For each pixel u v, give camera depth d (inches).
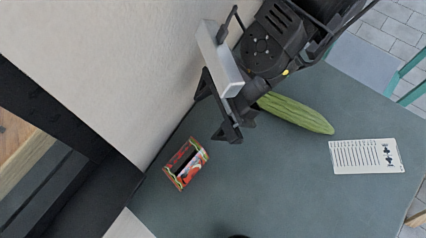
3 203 17.48
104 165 19.20
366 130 20.53
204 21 13.03
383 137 20.30
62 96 10.41
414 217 49.65
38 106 12.72
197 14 15.73
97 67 11.12
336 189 19.28
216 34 12.74
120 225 22.29
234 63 12.61
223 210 19.20
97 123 12.94
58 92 10.17
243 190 19.57
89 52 10.41
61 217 18.24
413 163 19.62
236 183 19.75
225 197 19.48
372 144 20.11
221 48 12.68
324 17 13.79
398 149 19.98
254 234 18.60
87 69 10.74
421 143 20.04
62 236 17.86
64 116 14.31
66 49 9.54
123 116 14.47
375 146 20.05
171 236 18.85
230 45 22.95
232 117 15.80
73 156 18.20
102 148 18.67
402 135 20.29
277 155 20.26
